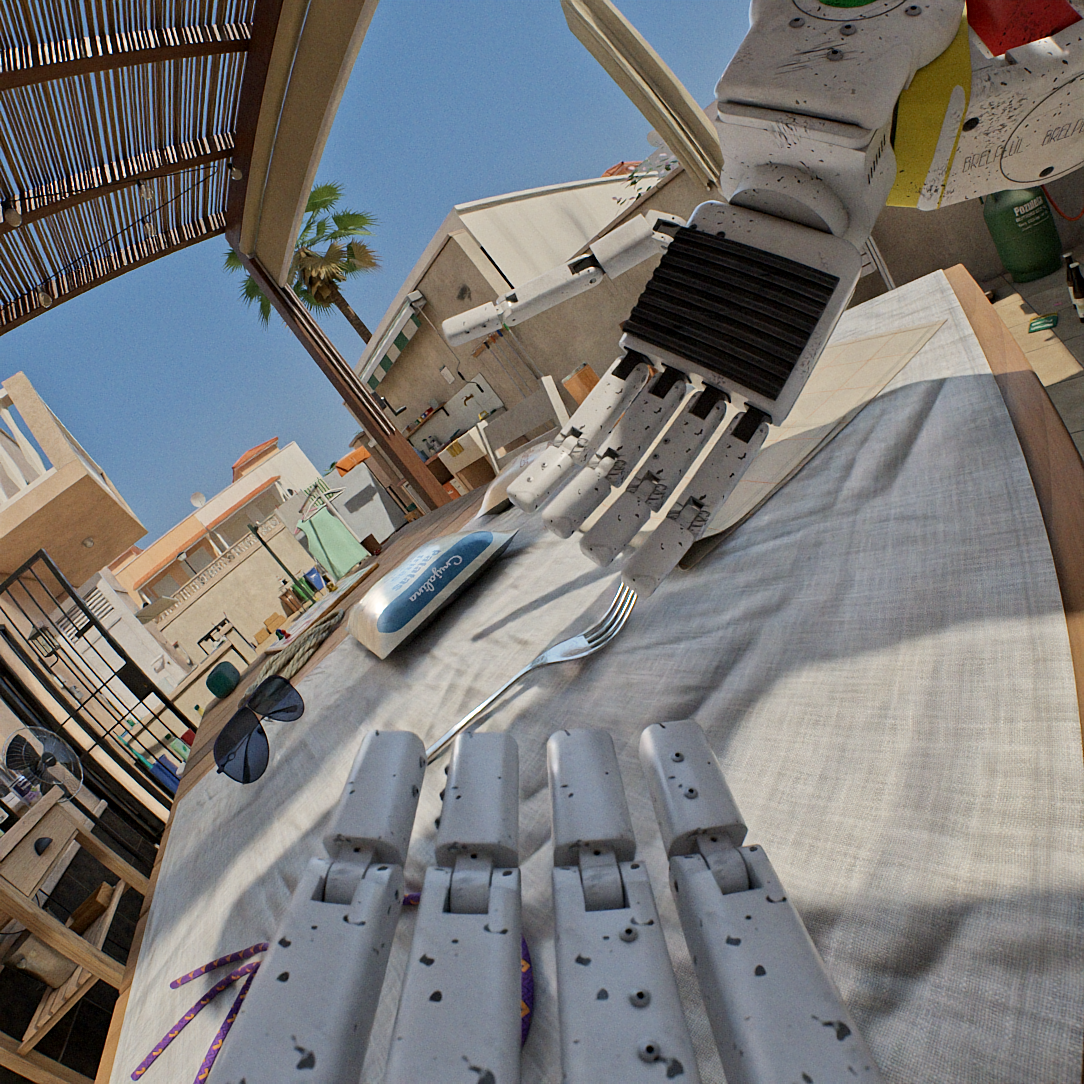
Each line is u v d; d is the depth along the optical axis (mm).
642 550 166
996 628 100
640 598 255
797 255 151
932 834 75
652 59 1440
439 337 4891
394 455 2088
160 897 272
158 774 2820
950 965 52
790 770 116
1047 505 113
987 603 108
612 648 232
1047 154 109
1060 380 950
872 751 102
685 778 76
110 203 1214
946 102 101
